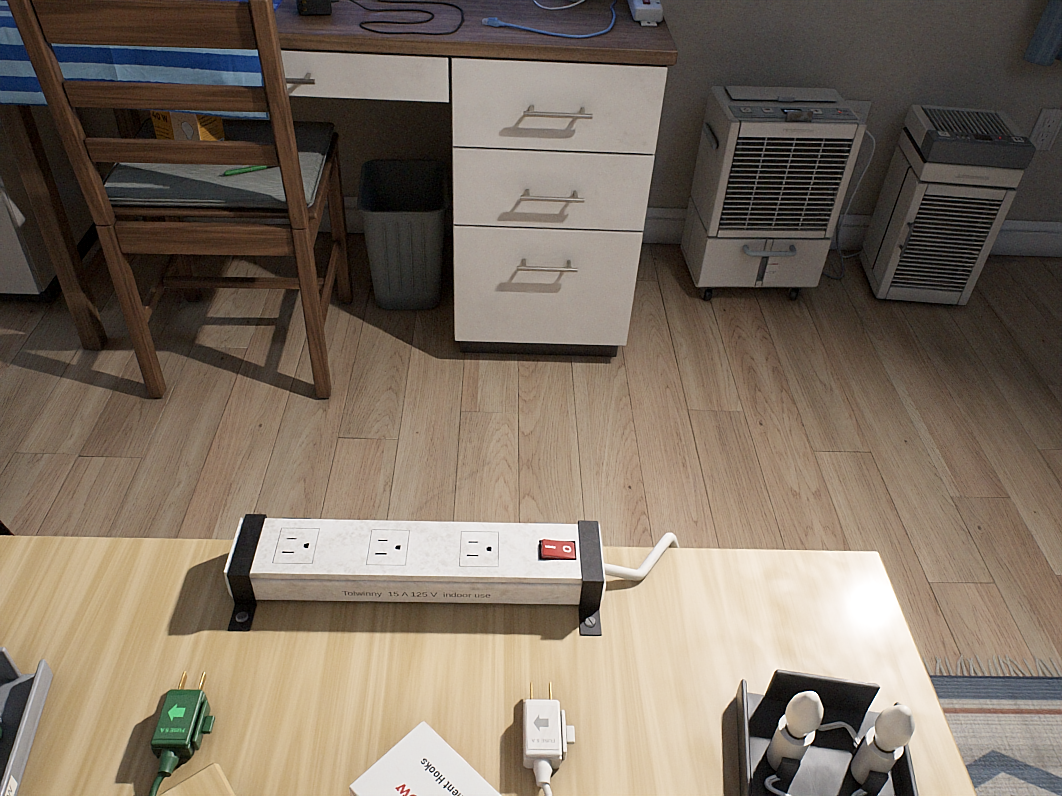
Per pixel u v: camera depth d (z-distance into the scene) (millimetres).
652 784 562
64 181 2181
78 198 2256
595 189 1754
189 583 662
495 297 1920
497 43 1561
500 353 2098
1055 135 2337
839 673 631
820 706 521
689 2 2104
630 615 660
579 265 1870
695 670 627
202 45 1393
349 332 2135
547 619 653
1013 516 1776
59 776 547
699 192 2227
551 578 641
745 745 565
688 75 2219
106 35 1374
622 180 1742
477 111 1645
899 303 2351
